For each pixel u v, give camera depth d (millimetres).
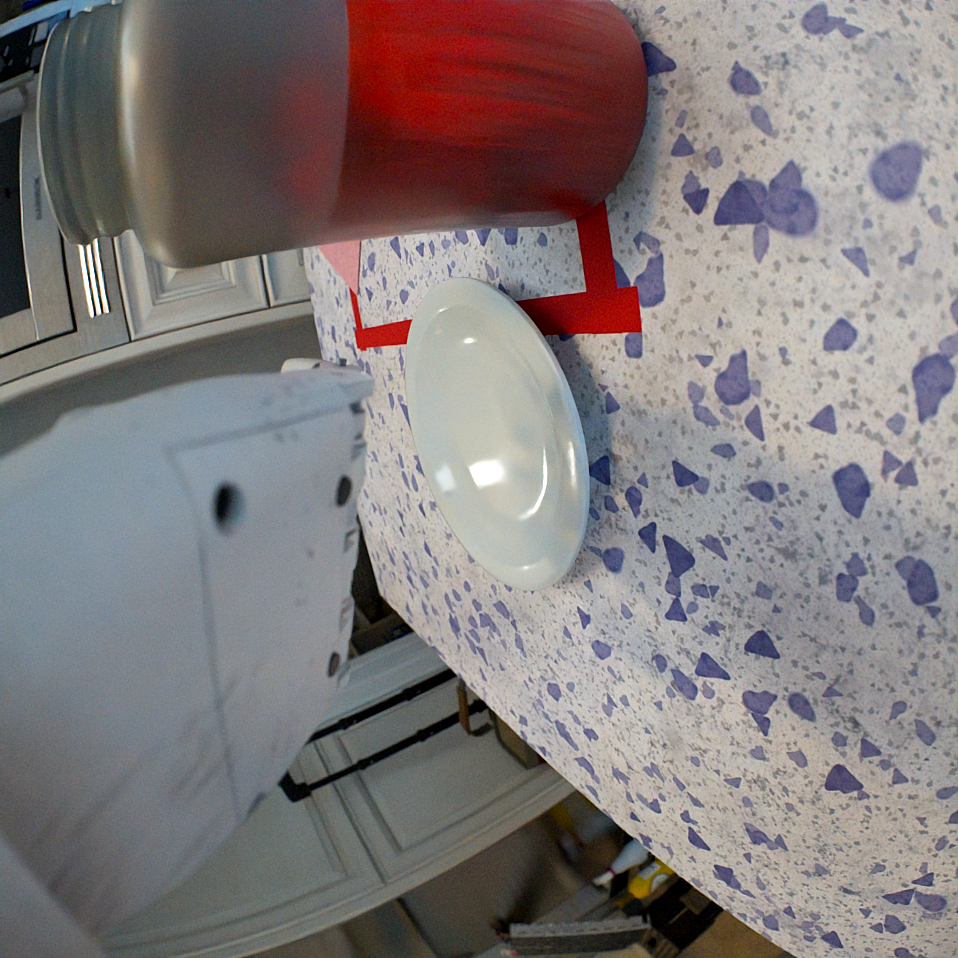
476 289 217
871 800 124
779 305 124
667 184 140
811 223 107
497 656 371
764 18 88
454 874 1049
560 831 1240
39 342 530
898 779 114
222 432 59
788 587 146
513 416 246
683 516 180
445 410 305
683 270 148
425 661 1729
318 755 1403
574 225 181
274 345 1273
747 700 171
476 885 1109
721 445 156
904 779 112
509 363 235
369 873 1008
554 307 206
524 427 241
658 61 122
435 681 1245
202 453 54
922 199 78
